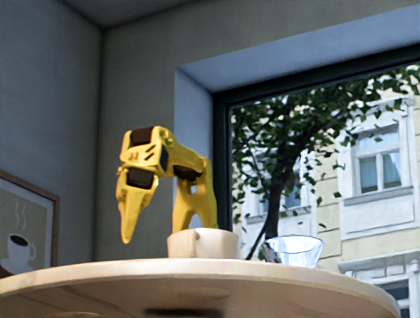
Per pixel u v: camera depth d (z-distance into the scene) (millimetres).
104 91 4618
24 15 4207
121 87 4586
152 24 4619
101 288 1270
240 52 4415
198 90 4658
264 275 1193
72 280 1161
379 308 1447
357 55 4508
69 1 4472
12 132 4027
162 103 4472
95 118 4563
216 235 1305
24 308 1342
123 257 4327
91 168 4476
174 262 1163
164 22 4595
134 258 4304
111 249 4363
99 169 4506
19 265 3922
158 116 4460
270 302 1381
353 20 4216
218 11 4495
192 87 4613
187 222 1577
